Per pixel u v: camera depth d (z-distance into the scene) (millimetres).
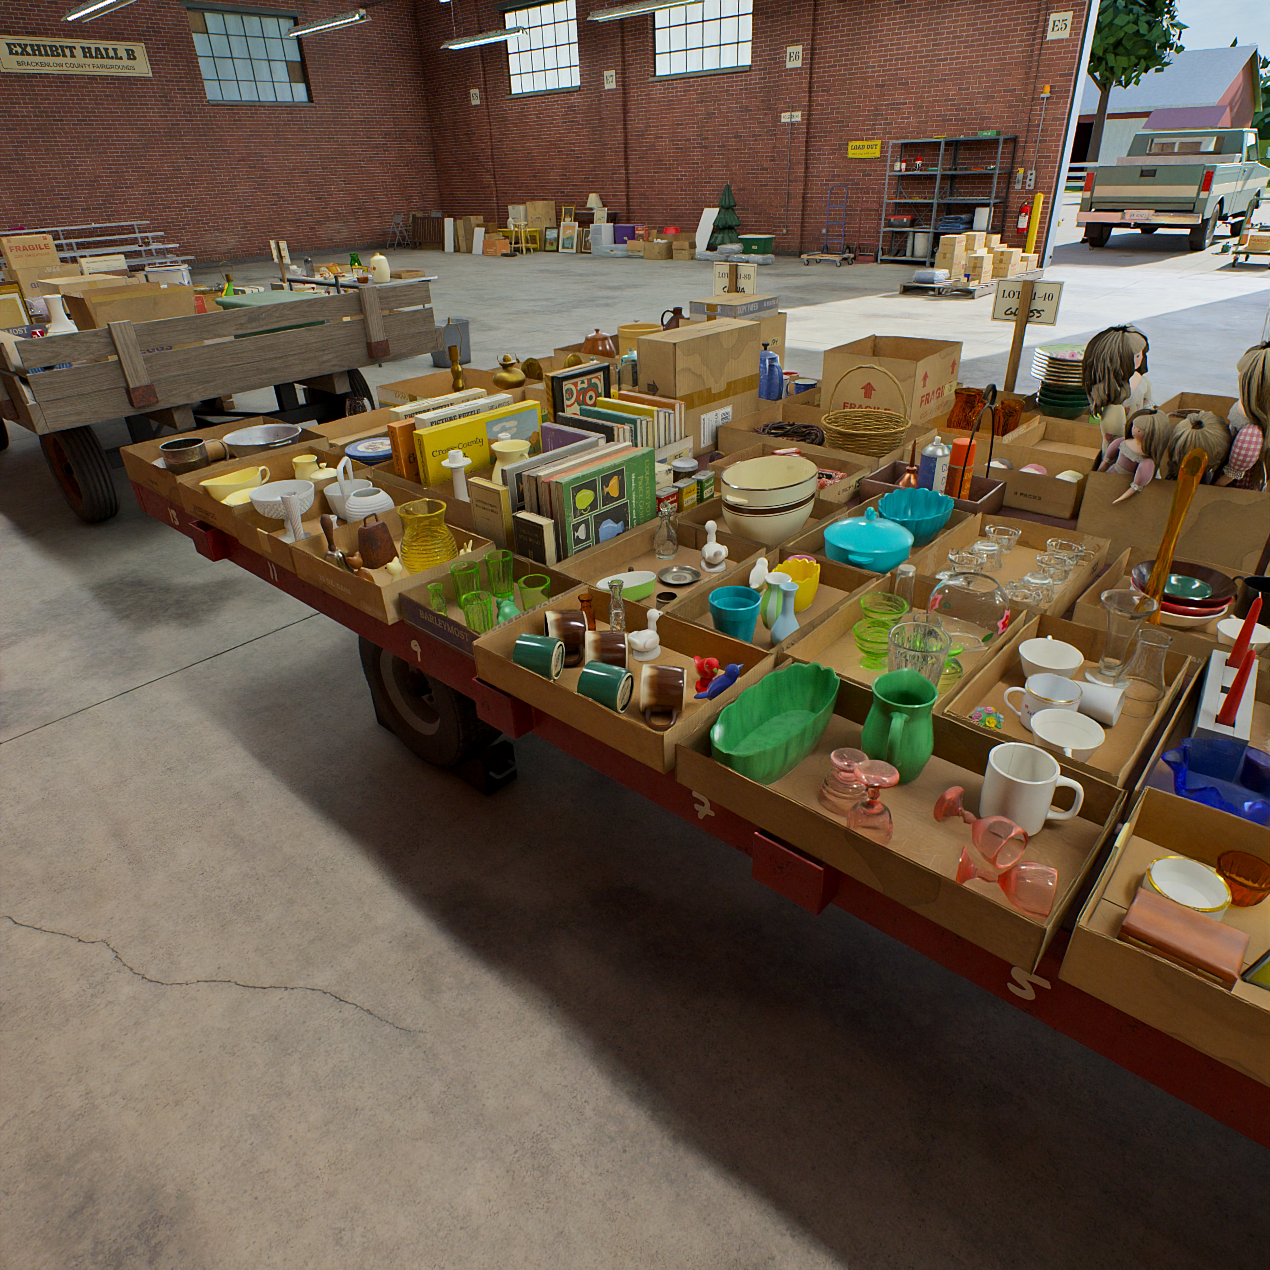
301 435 2620
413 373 7489
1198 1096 861
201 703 2858
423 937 1951
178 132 16644
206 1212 1438
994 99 12337
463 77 19222
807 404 2902
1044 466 2183
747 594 1512
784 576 1544
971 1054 1650
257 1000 1813
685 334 2389
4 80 14439
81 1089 1642
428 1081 1639
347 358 4408
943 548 1766
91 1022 1775
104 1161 1518
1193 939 862
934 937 1027
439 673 1648
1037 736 1171
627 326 3463
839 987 1796
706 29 15044
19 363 3688
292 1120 1577
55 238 15696
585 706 1277
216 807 2379
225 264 18064
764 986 1805
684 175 16357
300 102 18300
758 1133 1530
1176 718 1225
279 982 1852
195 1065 1682
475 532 1874
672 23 15436
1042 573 1736
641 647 1469
